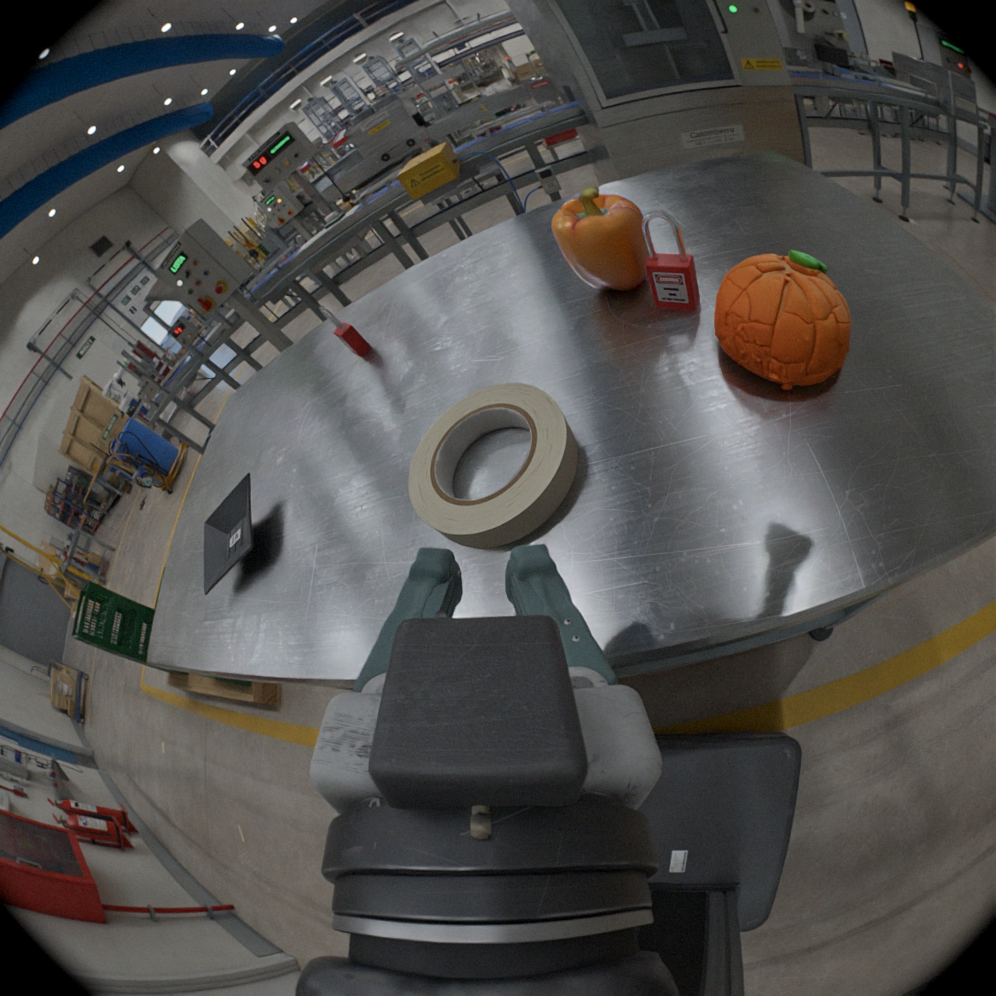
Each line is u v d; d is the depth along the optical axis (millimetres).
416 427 368
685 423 246
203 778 1415
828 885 397
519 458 295
